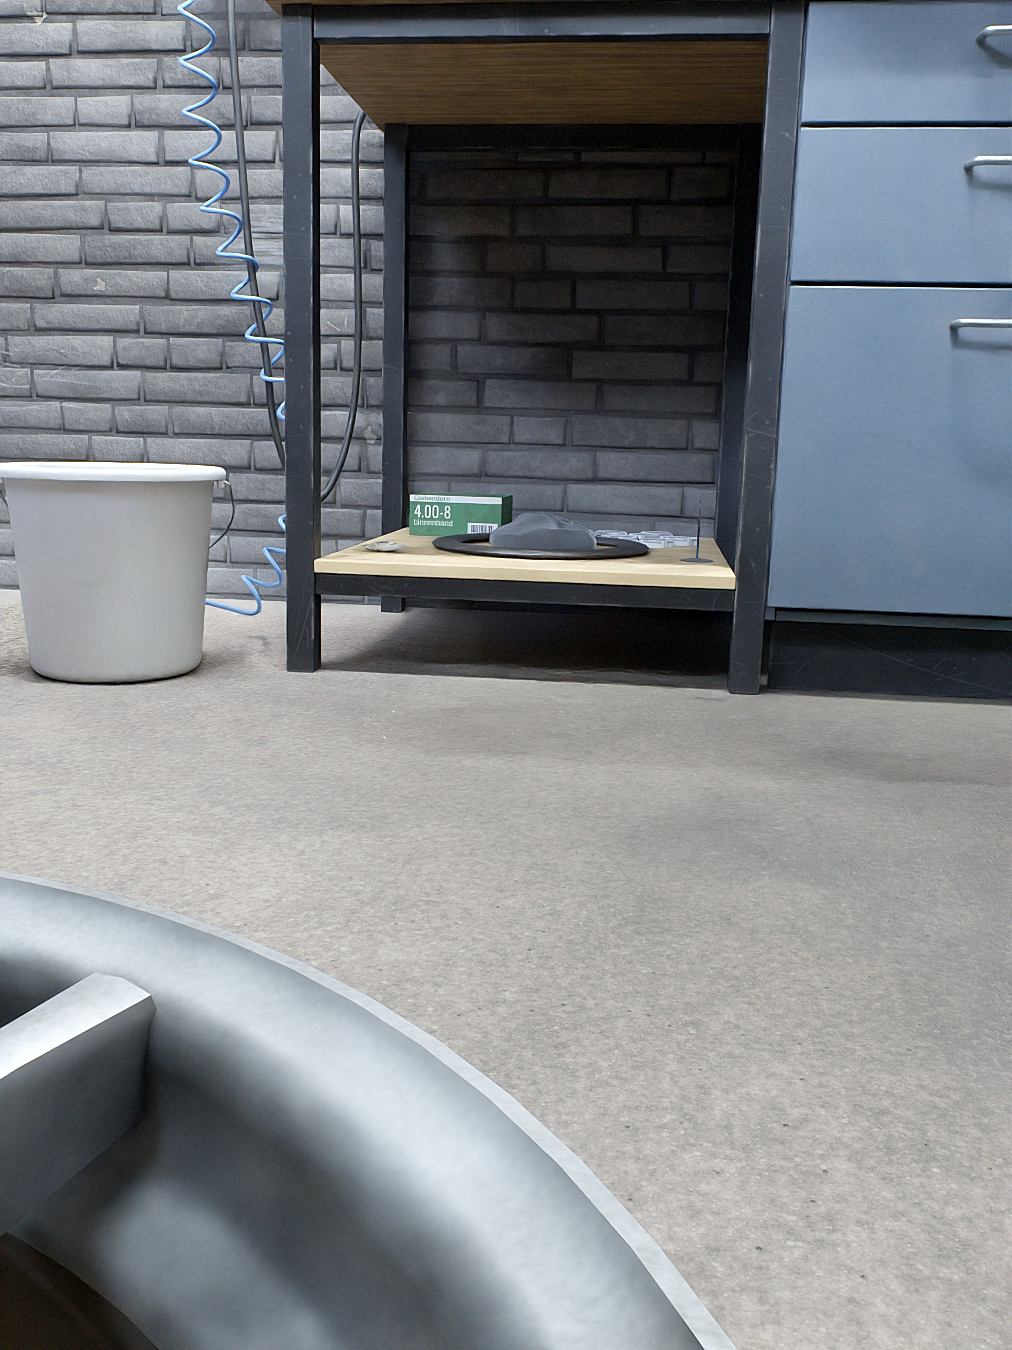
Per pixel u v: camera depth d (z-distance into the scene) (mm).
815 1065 665
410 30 1534
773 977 773
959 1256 512
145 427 2360
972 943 835
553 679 1701
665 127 2078
